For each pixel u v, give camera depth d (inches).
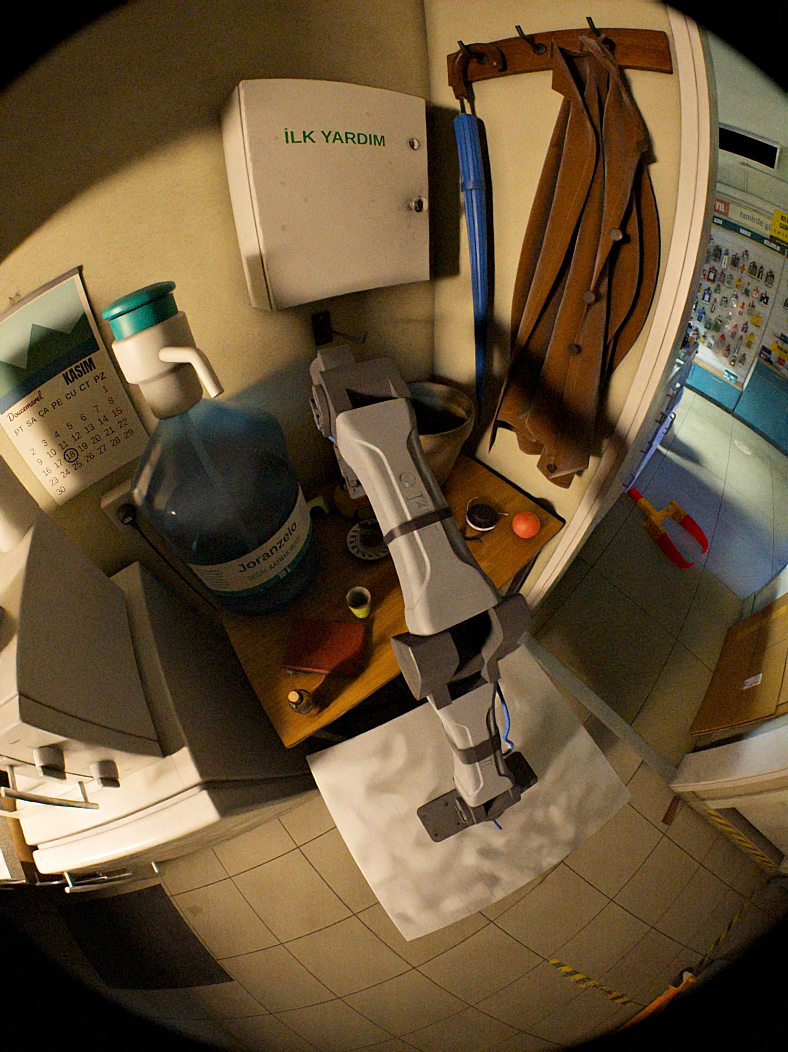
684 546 57.56
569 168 9.02
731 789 16.24
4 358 9.16
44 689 7.13
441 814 14.26
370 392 10.34
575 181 9.29
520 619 8.15
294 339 23.02
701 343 106.41
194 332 17.84
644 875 17.23
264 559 18.91
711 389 105.54
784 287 51.64
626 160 7.24
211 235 14.36
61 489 16.23
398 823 14.23
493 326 25.17
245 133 8.37
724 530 59.02
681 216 8.66
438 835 13.27
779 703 17.26
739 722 22.39
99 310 12.60
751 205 41.23
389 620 23.24
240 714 24.45
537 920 16.99
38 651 7.97
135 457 19.60
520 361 17.76
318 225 14.31
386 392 10.52
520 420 22.71
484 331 24.13
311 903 21.43
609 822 25.90
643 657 43.07
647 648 44.01
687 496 68.20
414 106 10.73
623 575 54.87
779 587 33.36
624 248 10.93
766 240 46.15
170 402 13.41
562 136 8.29
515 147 13.07
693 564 54.00
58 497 16.27
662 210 9.48
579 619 49.97
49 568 11.62
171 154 8.95
